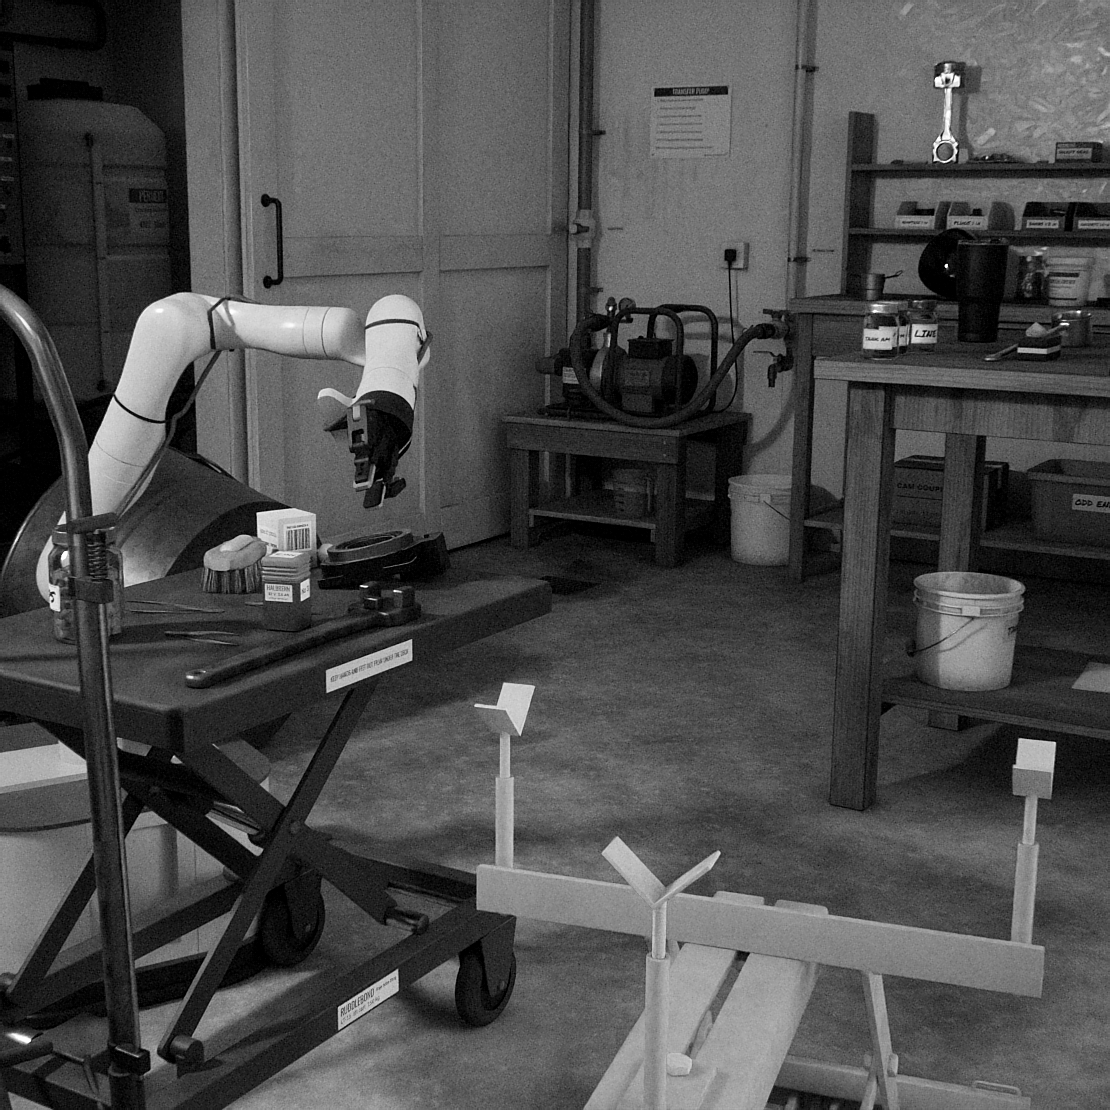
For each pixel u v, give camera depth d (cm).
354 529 495.5
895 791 320.8
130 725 164.9
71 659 178.5
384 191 489.4
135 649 182.8
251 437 452.0
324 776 197.7
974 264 331.8
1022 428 283.6
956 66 485.0
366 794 316.4
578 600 475.9
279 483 460.7
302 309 213.6
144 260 597.9
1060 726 294.2
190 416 632.8
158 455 225.0
